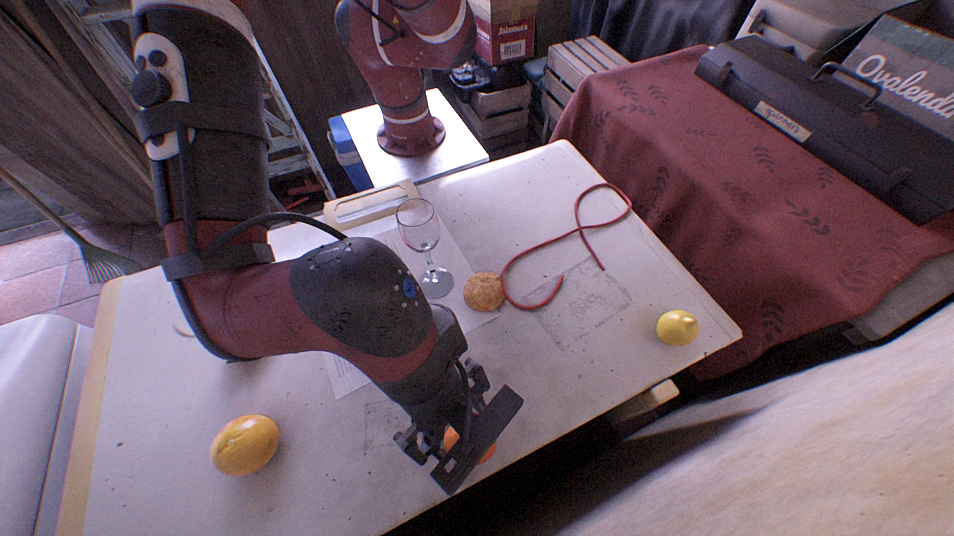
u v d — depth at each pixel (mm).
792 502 250
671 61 1019
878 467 235
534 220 740
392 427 515
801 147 811
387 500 466
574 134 1075
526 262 679
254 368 562
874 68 805
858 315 573
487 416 371
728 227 725
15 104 1339
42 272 1714
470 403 366
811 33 902
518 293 641
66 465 557
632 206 982
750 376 1106
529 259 683
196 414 523
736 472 366
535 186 797
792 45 948
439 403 360
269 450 461
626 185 974
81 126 1469
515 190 789
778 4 944
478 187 795
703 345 589
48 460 540
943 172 639
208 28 290
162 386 546
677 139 816
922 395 307
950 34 823
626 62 1421
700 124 859
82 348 654
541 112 1956
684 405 1331
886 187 692
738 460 399
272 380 552
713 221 758
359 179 1842
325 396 539
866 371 471
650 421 1352
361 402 534
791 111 803
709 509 313
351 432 511
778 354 1302
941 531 159
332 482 477
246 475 481
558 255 689
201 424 516
